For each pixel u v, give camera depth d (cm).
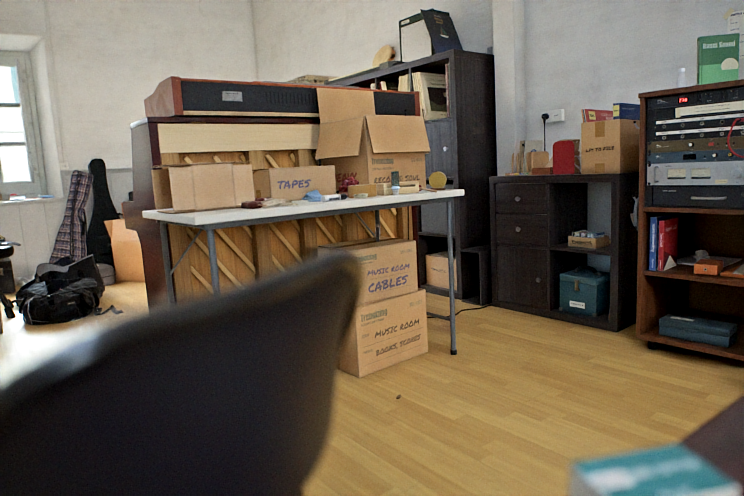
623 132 239.6
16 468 23.4
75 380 24.4
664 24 250.3
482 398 187.8
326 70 479.5
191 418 30.2
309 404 41.1
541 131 312.6
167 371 28.5
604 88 278.5
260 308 34.7
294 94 235.8
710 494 40.7
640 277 220.4
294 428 39.0
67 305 323.2
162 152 204.0
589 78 284.4
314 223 250.7
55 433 24.3
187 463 30.3
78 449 25.3
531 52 310.4
